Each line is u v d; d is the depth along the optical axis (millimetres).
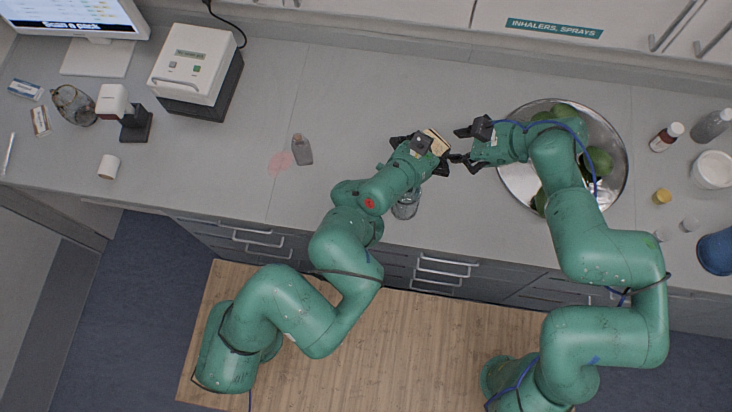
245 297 716
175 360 2054
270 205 1336
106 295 2160
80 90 1370
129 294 2159
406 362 1209
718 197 1315
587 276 681
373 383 1193
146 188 1363
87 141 1422
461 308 1253
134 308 2137
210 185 1362
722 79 1370
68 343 2057
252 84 1479
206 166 1383
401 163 1051
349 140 1402
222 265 1308
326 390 1190
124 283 2178
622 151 1370
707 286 1229
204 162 1388
